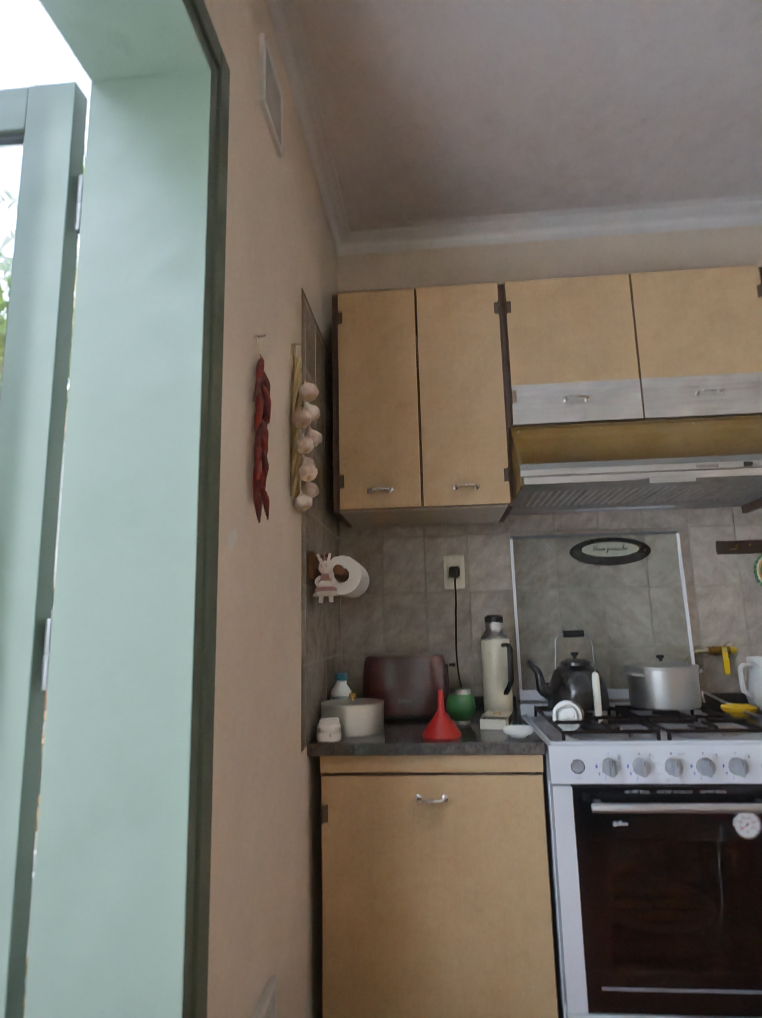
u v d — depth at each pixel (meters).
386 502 1.934
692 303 1.962
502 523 2.228
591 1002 1.408
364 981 1.495
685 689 1.789
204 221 0.985
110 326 0.966
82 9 0.929
